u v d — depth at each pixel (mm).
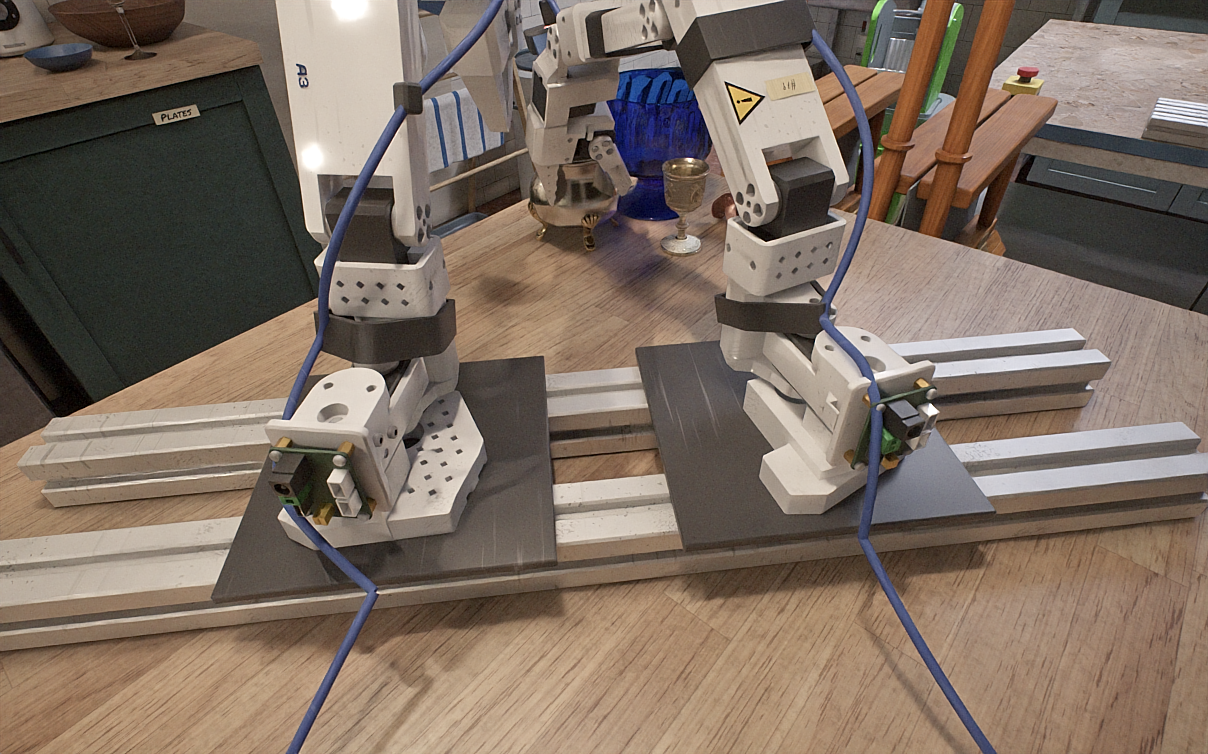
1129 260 1900
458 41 416
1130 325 508
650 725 286
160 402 463
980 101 635
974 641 312
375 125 271
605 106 512
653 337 510
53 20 1548
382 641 319
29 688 305
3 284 1448
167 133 1303
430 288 307
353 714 293
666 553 336
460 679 304
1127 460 356
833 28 3366
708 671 304
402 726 288
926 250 607
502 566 298
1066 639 312
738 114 292
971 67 621
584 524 322
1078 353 419
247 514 324
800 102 305
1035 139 1376
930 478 333
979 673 301
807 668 304
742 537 307
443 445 338
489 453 353
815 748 277
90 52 1202
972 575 340
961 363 413
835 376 290
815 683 299
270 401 400
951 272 575
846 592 334
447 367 348
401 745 282
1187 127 1218
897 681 299
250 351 508
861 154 1070
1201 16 2105
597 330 519
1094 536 357
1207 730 279
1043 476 340
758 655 310
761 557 341
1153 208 2432
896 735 281
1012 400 423
